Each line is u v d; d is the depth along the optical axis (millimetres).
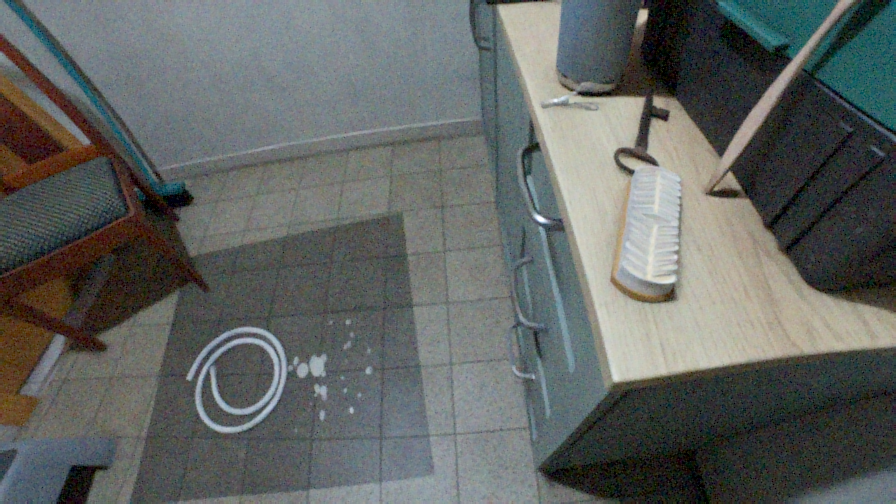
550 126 399
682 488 874
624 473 914
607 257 303
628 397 335
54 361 1261
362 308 1269
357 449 1019
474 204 1472
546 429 668
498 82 939
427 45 1377
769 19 262
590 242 313
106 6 1156
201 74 1382
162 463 1027
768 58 267
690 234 307
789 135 262
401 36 1342
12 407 1111
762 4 267
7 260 928
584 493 900
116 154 1237
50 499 885
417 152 1669
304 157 1742
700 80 356
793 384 370
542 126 400
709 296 274
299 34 1301
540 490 917
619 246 297
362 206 1523
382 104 1577
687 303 273
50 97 1055
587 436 498
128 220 1018
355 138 1699
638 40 494
